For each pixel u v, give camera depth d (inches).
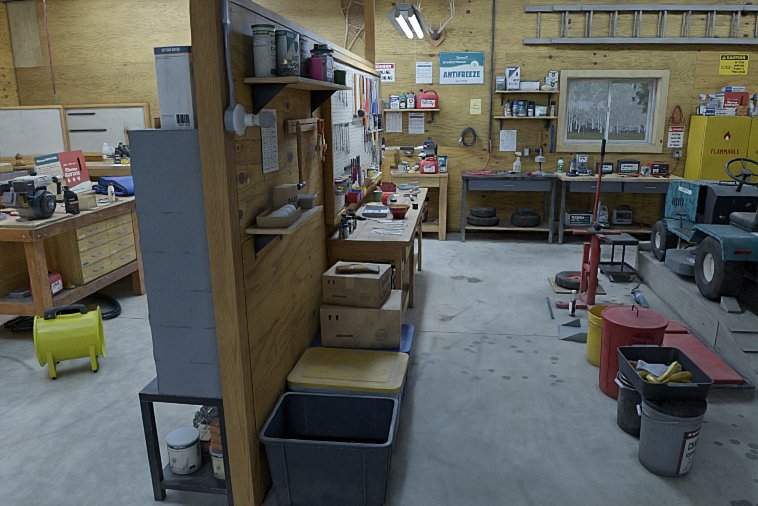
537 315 187.07
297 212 94.01
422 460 110.37
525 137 294.07
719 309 160.68
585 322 172.36
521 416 125.81
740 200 183.81
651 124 289.83
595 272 188.68
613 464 107.94
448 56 288.38
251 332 91.47
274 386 104.17
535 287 216.14
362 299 124.92
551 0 275.44
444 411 128.37
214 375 90.18
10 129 307.16
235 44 81.50
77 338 143.26
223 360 87.80
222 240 82.61
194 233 84.25
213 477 99.19
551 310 190.75
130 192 206.35
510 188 278.61
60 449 113.40
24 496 98.86
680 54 274.07
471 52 286.46
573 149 291.85
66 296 167.18
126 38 306.85
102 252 185.05
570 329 174.63
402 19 157.55
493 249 274.34
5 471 105.82
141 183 83.27
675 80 277.47
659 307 193.04
